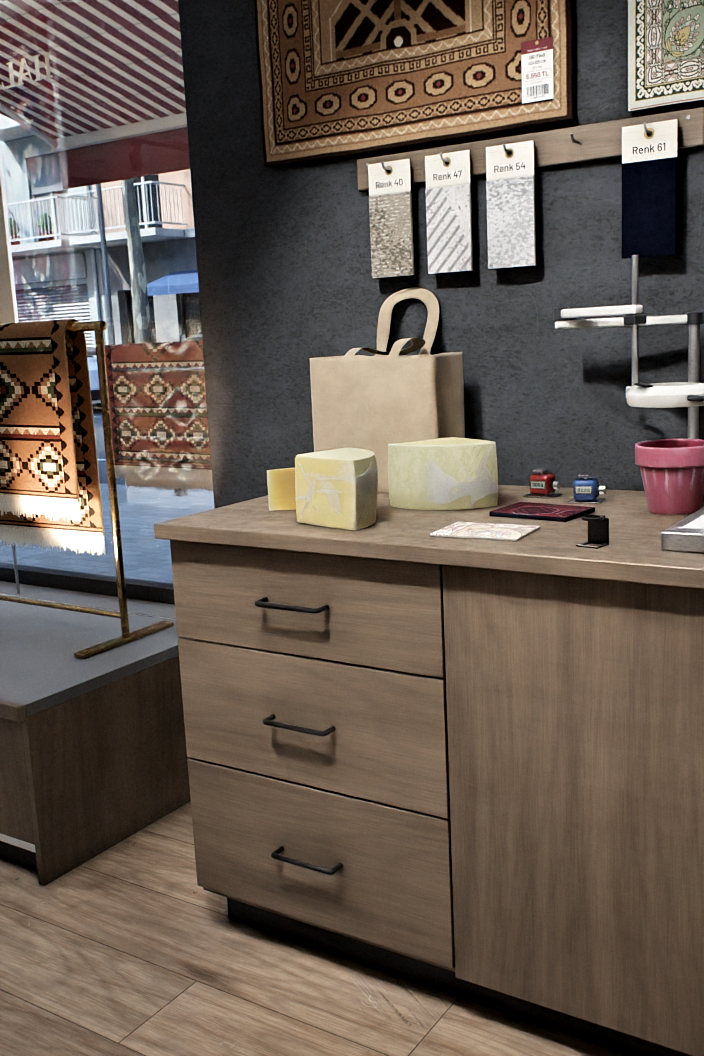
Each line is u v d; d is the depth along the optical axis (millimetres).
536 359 2333
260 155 2636
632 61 2092
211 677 2118
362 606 1883
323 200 2559
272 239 2661
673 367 2173
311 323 2642
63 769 2525
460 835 1855
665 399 1836
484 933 1865
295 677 1998
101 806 2637
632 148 2099
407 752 1886
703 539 1600
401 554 1783
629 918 1703
